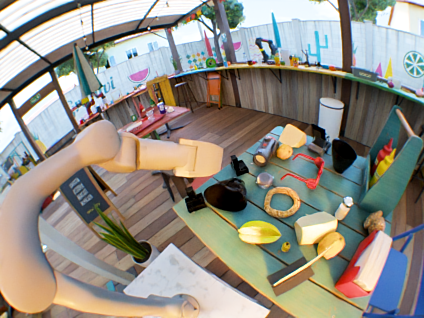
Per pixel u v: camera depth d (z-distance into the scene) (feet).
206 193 1.627
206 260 3.393
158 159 0.978
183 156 1.092
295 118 7.554
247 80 8.347
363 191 1.170
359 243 0.910
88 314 1.917
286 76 6.375
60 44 3.869
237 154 6.355
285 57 5.103
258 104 8.959
